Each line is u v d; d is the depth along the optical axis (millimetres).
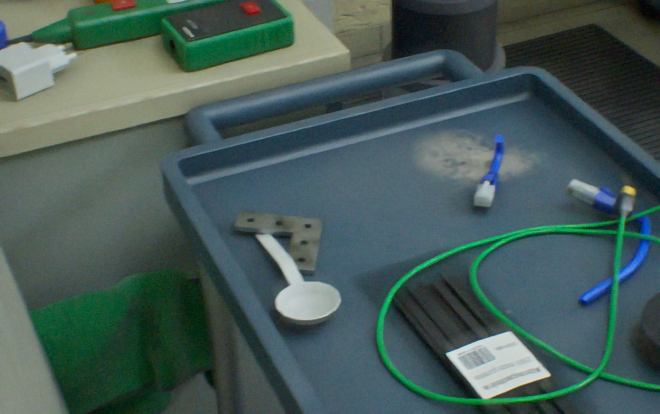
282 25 1019
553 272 819
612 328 764
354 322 784
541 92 996
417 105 974
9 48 991
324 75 1029
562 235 852
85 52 1040
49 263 1026
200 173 925
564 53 2787
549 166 924
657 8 2809
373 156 945
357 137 965
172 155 915
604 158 927
